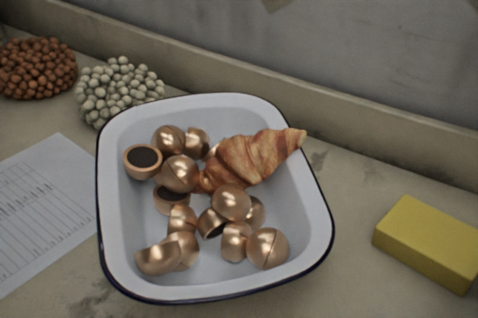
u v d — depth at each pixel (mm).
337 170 589
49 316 455
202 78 679
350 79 581
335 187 569
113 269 416
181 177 506
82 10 732
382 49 539
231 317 451
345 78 584
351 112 583
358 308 458
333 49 569
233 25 623
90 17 725
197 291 401
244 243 469
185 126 591
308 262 419
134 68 741
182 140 557
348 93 594
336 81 592
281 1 566
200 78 681
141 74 666
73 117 664
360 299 464
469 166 548
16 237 519
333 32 557
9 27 834
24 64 684
